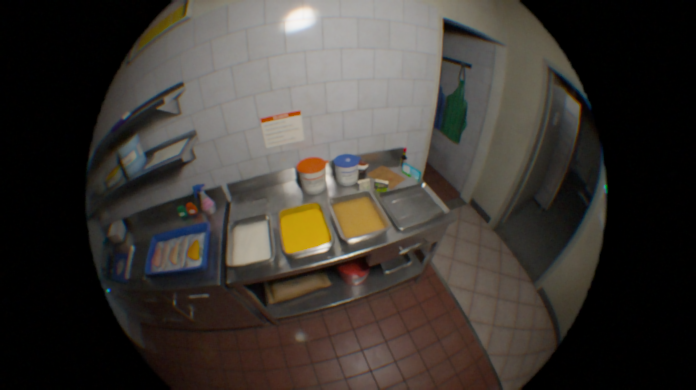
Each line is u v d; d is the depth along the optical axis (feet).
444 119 8.271
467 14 3.069
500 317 4.399
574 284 2.639
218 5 1.861
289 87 3.491
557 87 3.288
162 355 2.876
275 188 4.531
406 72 3.942
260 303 3.833
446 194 8.753
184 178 3.739
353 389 3.495
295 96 3.638
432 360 3.910
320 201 4.218
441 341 4.298
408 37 3.395
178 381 2.273
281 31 2.733
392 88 4.116
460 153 8.184
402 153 5.256
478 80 5.902
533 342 3.112
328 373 3.861
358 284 5.110
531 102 4.046
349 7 2.729
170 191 3.745
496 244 6.533
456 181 8.872
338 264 4.769
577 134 4.000
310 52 3.170
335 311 5.243
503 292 5.031
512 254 6.074
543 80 3.135
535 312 4.013
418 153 5.528
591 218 2.237
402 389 3.375
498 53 4.292
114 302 2.054
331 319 5.060
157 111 2.609
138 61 1.550
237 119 3.504
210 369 3.344
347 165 4.246
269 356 4.109
